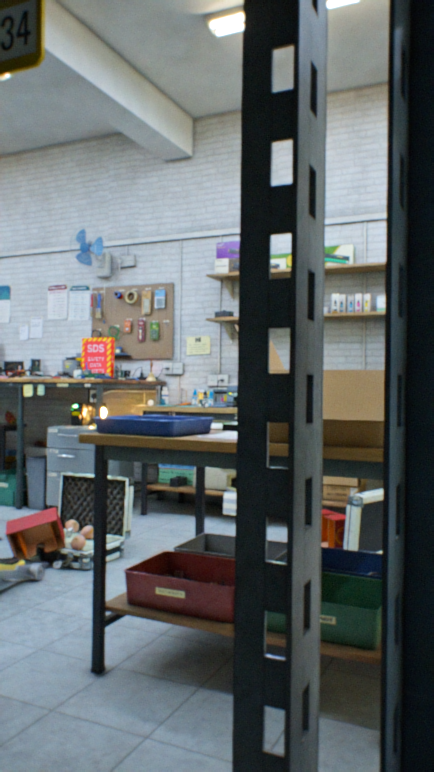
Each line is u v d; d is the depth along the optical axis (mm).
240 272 263
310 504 237
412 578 232
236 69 4182
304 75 223
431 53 232
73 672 1956
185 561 2202
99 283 5316
